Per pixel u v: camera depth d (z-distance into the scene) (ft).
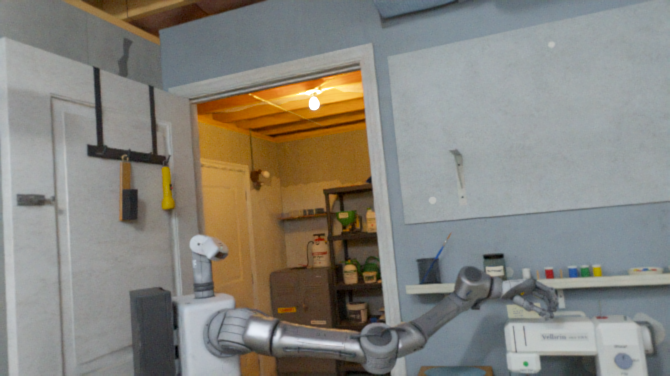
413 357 5.996
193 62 7.351
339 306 15.298
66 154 5.178
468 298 4.591
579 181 5.402
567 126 5.470
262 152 15.953
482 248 5.770
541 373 5.487
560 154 5.482
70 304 5.029
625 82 5.289
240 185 14.410
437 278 5.938
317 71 6.644
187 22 7.424
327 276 14.689
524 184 5.601
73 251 5.120
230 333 4.241
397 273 6.114
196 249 4.982
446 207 5.898
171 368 4.521
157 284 6.241
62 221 5.066
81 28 6.167
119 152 5.852
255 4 7.016
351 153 16.067
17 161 4.642
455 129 5.902
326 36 6.602
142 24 7.651
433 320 4.413
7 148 4.585
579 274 5.398
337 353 4.134
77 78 5.419
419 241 6.035
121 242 5.755
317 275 14.734
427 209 5.977
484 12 5.885
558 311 5.455
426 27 6.126
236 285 13.587
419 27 6.157
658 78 5.182
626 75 5.288
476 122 5.819
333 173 16.258
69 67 5.335
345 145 16.154
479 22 5.900
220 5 7.375
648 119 5.197
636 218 5.231
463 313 5.812
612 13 5.363
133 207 5.745
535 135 5.583
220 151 13.612
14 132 4.647
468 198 5.812
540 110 5.576
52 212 4.931
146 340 4.449
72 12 6.063
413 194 6.046
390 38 6.284
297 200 16.676
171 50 7.506
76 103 5.403
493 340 5.681
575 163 5.425
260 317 4.314
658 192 5.135
